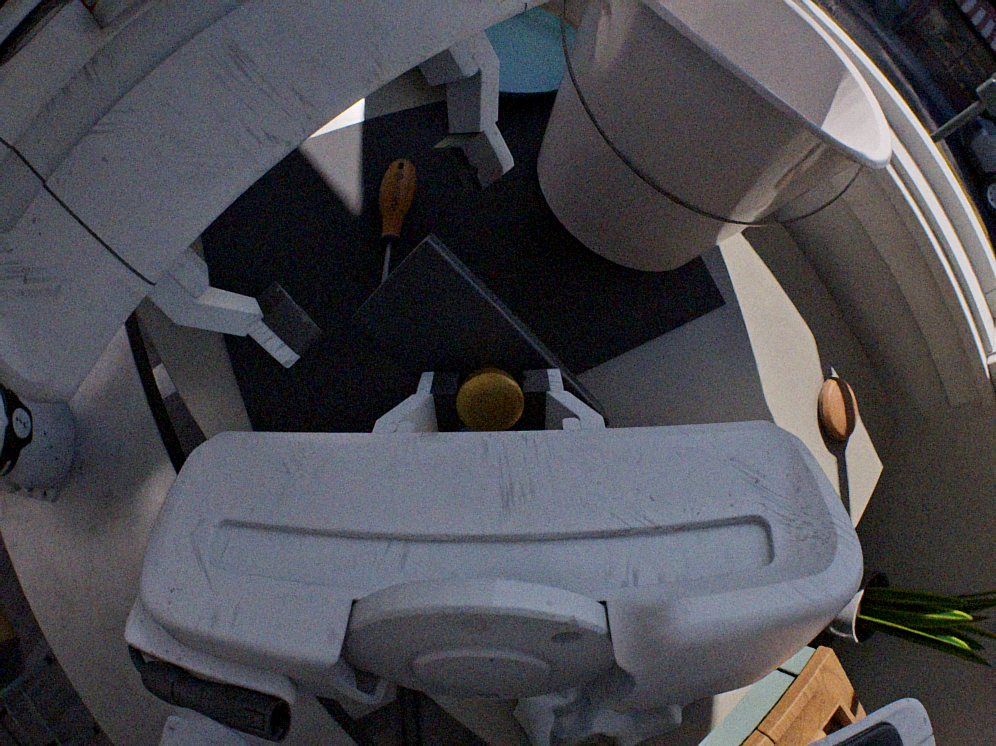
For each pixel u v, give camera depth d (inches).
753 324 17.98
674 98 8.49
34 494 14.52
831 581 2.70
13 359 2.17
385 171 15.71
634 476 4.36
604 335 16.10
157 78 2.20
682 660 2.69
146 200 2.65
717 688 3.39
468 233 15.83
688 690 3.27
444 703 12.54
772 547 3.46
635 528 3.84
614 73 9.34
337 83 3.20
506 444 4.84
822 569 2.84
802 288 19.34
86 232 2.39
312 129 3.35
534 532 3.87
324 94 3.19
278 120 3.07
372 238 15.08
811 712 12.70
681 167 10.35
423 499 4.23
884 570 28.88
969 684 12.45
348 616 3.15
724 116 8.03
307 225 14.70
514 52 18.22
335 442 4.93
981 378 13.42
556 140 13.94
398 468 4.58
